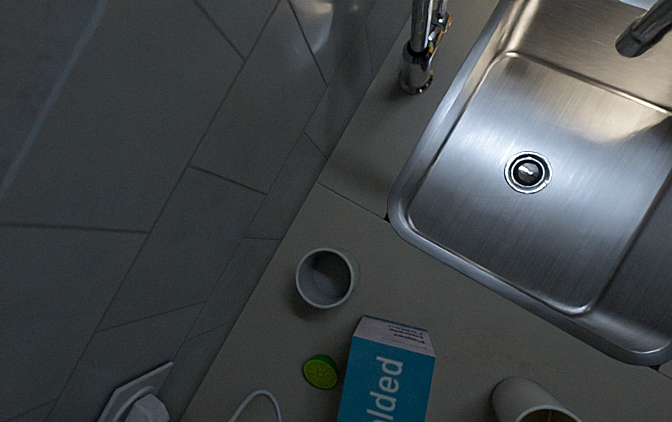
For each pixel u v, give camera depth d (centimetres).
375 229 50.2
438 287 47.5
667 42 47.4
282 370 51.2
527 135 62.1
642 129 58.2
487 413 44.8
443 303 47.2
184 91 20.9
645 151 57.8
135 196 21.8
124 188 20.7
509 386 42.0
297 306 51.6
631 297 50.7
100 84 16.2
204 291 37.8
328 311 50.6
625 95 59.1
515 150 62.3
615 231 57.7
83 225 19.5
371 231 50.3
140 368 33.9
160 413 34.4
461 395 45.7
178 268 30.7
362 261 50.1
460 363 46.1
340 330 49.9
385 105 51.6
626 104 59.1
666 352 41.1
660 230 52.4
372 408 36.5
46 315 20.4
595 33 52.0
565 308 58.3
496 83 64.1
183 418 54.0
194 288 35.4
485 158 63.3
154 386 37.0
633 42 25.4
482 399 45.1
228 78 23.8
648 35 24.4
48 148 15.7
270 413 51.0
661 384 41.1
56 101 14.9
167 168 23.0
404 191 51.5
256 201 37.8
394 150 50.6
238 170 31.2
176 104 20.9
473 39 49.6
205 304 39.9
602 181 58.8
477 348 45.8
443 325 47.0
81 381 26.6
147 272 27.0
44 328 20.8
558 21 53.4
